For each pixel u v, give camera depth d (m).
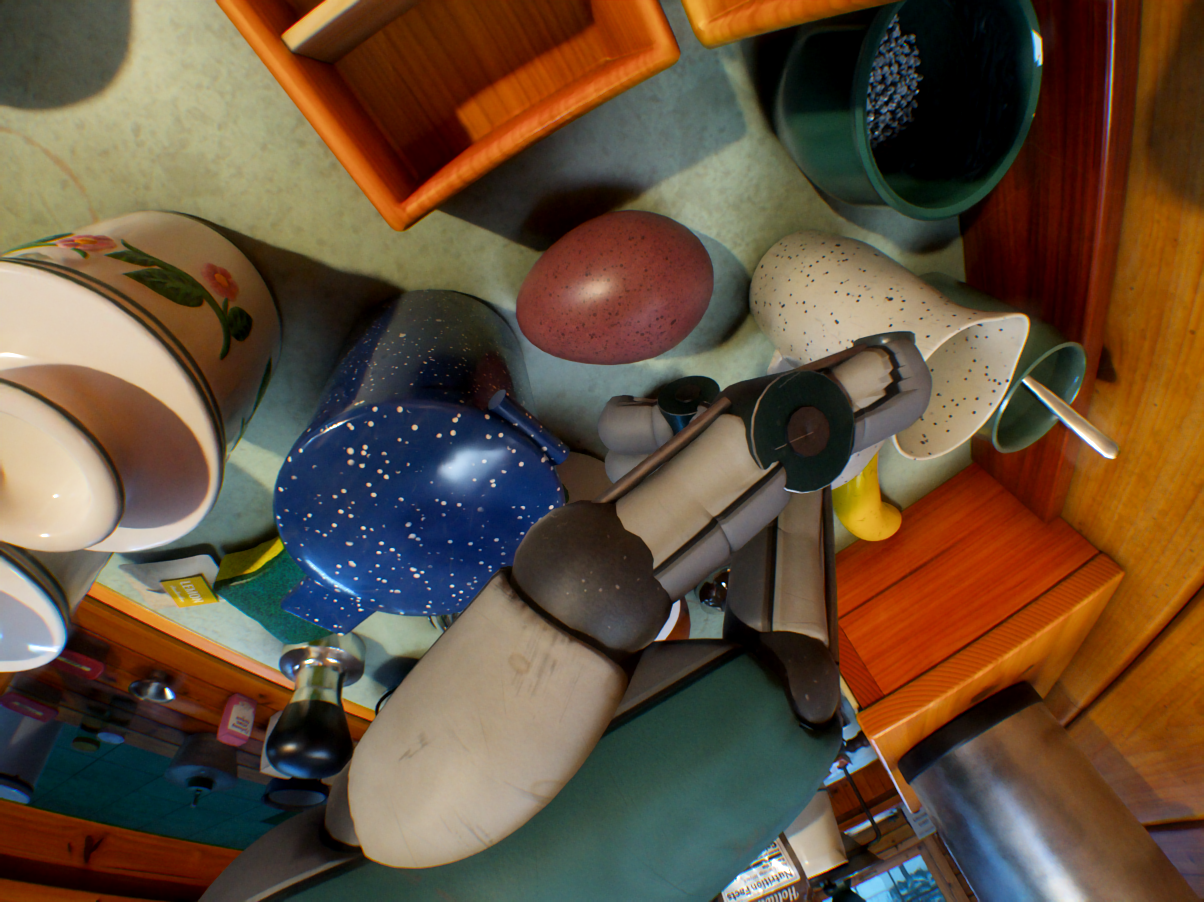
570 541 0.060
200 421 0.122
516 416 0.137
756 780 0.053
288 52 0.103
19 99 0.118
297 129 0.154
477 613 0.061
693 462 0.066
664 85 0.177
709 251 0.225
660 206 0.207
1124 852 0.246
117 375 0.107
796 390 0.065
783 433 0.065
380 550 0.145
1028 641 0.286
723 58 0.175
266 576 0.236
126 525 0.132
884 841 2.687
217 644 0.293
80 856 0.733
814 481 0.066
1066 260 0.192
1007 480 0.344
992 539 0.344
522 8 0.146
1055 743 0.313
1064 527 0.318
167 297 0.121
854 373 0.071
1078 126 0.149
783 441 0.065
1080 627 0.322
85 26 0.114
